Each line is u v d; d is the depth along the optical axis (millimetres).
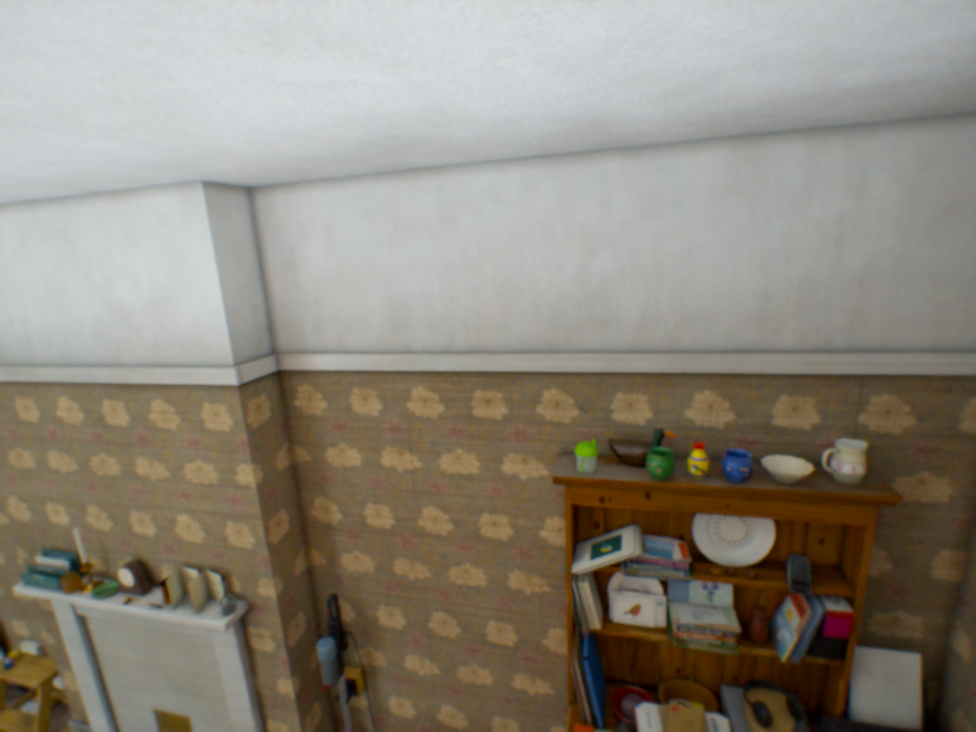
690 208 1603
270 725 2389
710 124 1335
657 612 1882
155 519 2236
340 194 1894
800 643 1666
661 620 1876
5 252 2072
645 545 1790
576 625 1860
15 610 3139
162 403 2053
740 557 1766
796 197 1521
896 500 1462
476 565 2153
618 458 1779
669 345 1725
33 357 2183
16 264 2073
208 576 2207
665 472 1621
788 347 1630
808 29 739
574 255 1731
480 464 2026
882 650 1715
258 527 2087
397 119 1112
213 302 1865
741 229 1581
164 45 670
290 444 2247
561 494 1967
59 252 1997
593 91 989
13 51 655
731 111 1207
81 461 2267
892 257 1496
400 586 2289
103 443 2201
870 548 1552
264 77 810
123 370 2033
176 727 2571
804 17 697
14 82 760
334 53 732
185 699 2492
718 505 1641
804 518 1581
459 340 1918
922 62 913
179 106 928
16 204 1993
